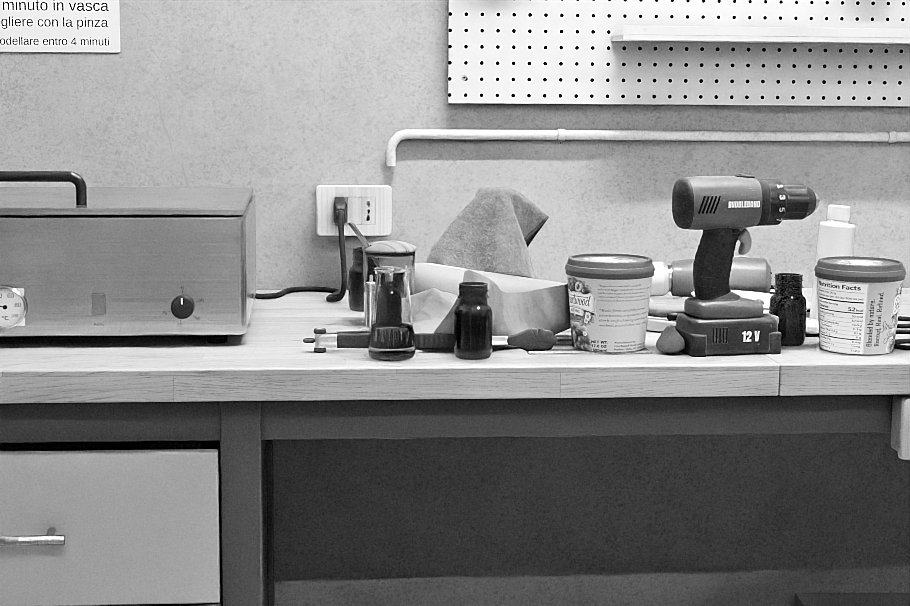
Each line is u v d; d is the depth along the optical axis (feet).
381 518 8.661
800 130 8.562
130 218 6.530
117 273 6.557
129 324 6.591
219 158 8.310
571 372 6.280
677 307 7.503
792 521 8.872
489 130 8.366
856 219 8.659
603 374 6.293
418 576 8.726
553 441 8.685
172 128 8.267
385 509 8.656
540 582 8.793
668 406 6.522
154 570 6.362
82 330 6.577
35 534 6.299
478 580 8.760
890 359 6.473
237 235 6.580
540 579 8.790
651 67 8.371
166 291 6.585
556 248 8.535
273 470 8.392
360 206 8.267
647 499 8.780
